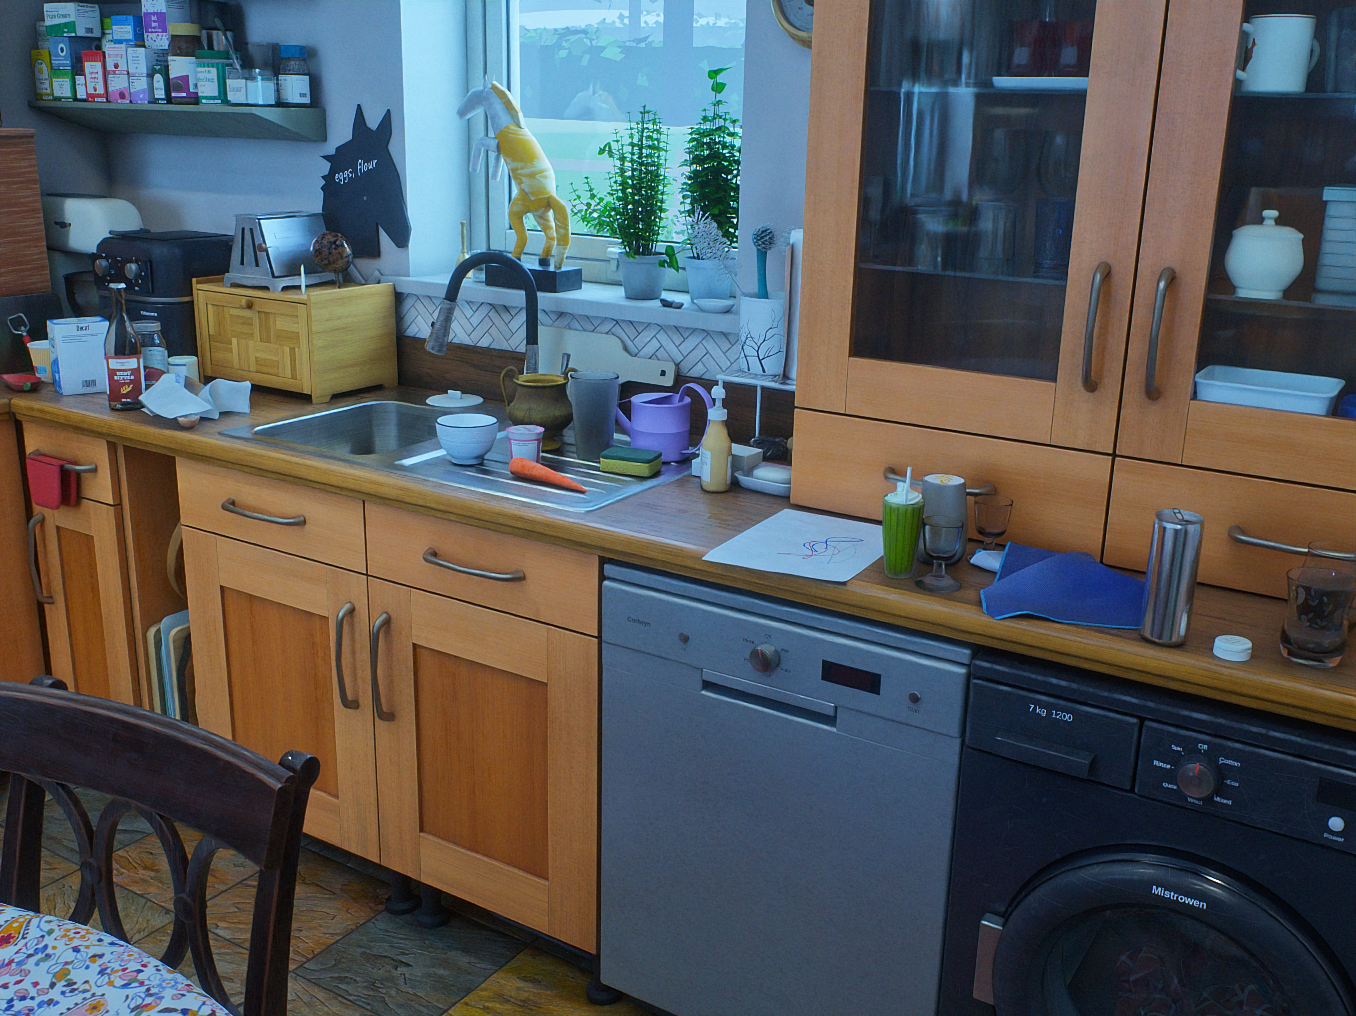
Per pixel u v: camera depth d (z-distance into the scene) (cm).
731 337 250.2
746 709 193.6
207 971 146.6
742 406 251.1
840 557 188.8
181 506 254.9
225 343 287.2
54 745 151.1
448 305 260.9
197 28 287.5
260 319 279.5
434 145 290.4
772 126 236.6
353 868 274.0
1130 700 159.8
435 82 287.3
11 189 294.4
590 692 209.8
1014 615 167.2
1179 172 170.6
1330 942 153.7
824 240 199.2
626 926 216.5
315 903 261.5
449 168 295.6
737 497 217.1
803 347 205.1
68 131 326.3
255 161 308.3
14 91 313.2
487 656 220.2
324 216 299.3
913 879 184.9
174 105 289.2
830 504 208.9
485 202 300.9
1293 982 152.3
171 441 248.9
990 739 170.6
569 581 206.9
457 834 235.4
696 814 203.2
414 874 243.0
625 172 256.6
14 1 309.6
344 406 273.7
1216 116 166.8
